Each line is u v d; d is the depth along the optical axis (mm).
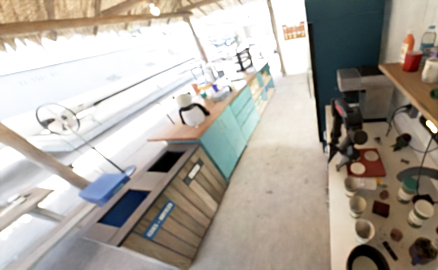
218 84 3059
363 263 631
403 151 1057
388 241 675
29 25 1920
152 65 5543
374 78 1116
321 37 1403
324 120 1964
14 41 2170
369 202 833
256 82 3567
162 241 1207
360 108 1431
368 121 1347
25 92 2867
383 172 955
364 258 644
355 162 1056
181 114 1802
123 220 1275
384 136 1204
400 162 993
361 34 1340
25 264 1249
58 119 2009
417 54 735
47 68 3145
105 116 4410
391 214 762
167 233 1255
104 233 995
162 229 1219
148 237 1106
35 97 2995
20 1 1945
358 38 1363
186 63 7568
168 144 1780
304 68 5369
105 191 1903
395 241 670
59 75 3325
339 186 943
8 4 1862
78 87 3651
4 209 1470
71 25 2324
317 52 1489
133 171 2772
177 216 1362
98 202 1931
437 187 805
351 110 730
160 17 3841
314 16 1308
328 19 1308
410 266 592
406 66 794
